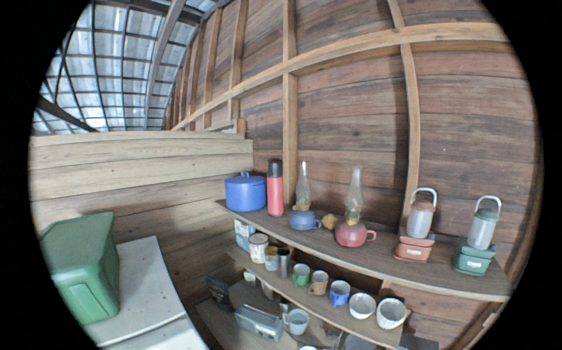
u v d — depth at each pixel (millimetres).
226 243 1033
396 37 409
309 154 852
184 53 2243
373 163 637
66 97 1338
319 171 822
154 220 662
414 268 314
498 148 279
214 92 1545
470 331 236
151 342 167
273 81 894
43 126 1214
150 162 641
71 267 121
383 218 621
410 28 363
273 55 940
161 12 1269
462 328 283
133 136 553
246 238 952
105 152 458
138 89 2559
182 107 2306
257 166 1150
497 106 258
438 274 263
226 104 1336
